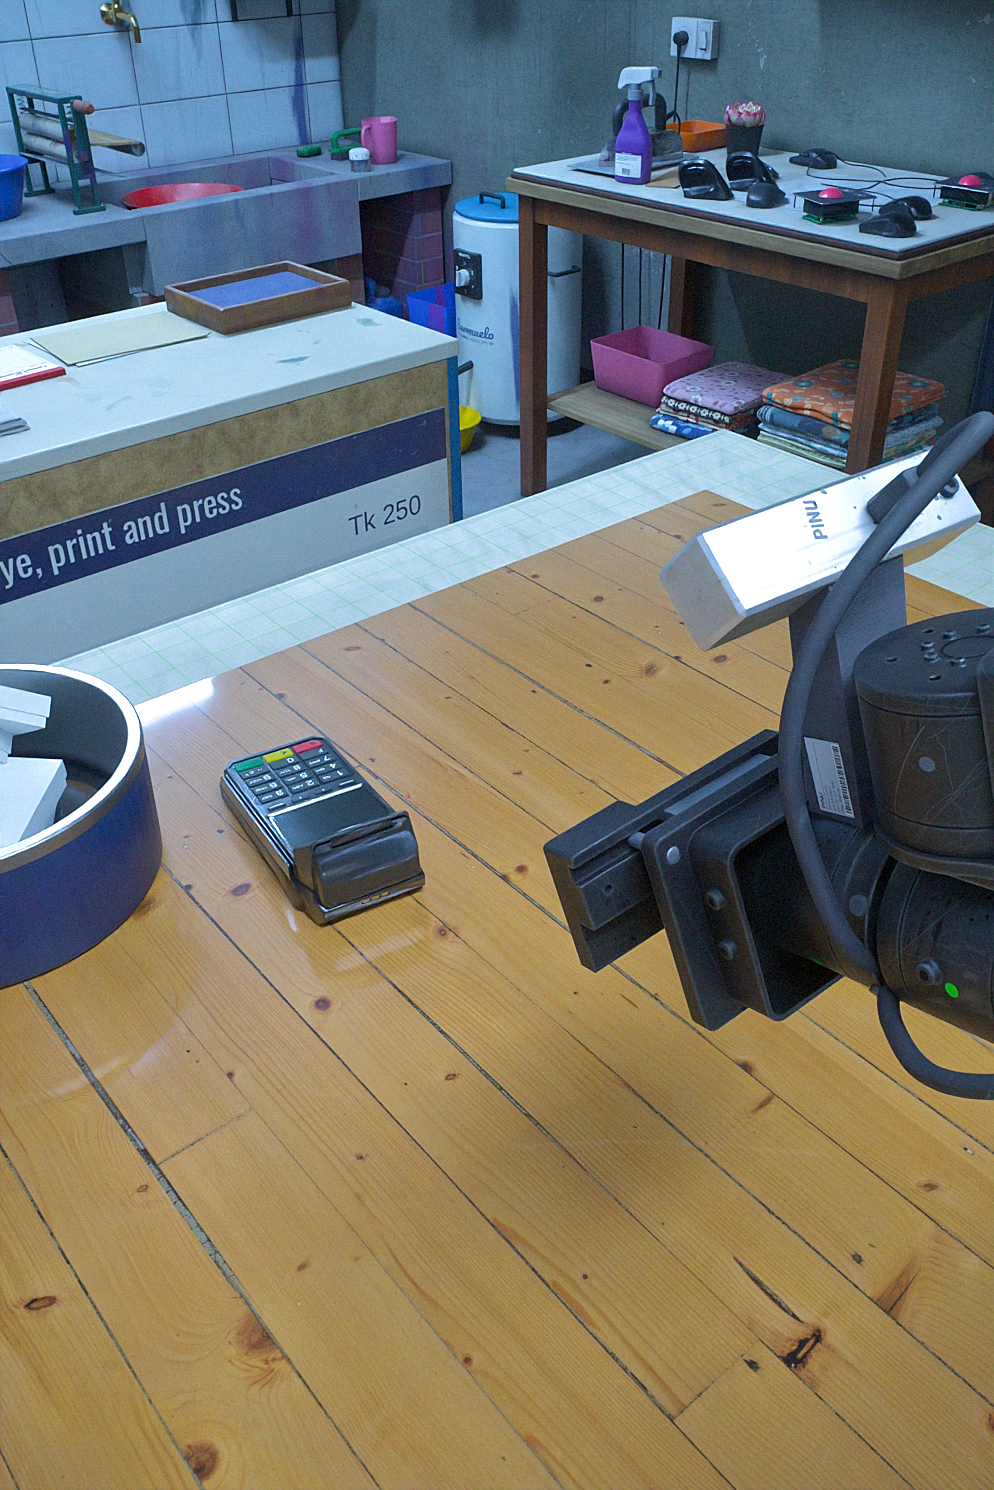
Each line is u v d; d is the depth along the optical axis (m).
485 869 0.785
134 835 0.739
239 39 3.955
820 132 2.938
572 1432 0.500
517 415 3.594
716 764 0.403
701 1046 0.664
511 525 1.205
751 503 1.236
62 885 0.694
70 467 1.368
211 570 1.532
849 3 2.765
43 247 3.269
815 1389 0.513
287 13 4.013
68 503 1.385
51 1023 0.686
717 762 0.404
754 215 2.454
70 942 0.715
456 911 0.754
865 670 0.314
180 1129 0.626
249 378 1.521
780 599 0.320
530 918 0.748
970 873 0.303
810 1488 0.481
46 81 3.648
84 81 3.714
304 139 4.237
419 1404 0.511
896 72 2.742
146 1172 0.605
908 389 2.715
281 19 4.014
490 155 3.816
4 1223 0.583
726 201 2.563
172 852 0.805
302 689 0.963
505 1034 0.674
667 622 1.039
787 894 0.370
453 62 3.788
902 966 0.336
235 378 1.522
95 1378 0.522
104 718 0.809
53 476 1.360
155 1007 0.694
